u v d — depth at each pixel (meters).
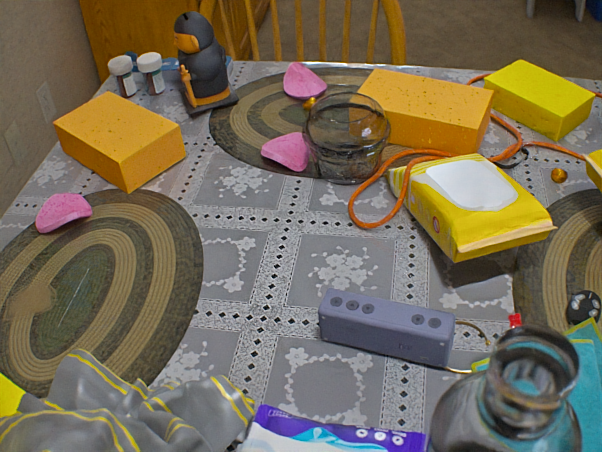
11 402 0.554
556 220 0.756
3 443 0.471
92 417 0.461
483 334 0.637
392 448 0.534
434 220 0.691
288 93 1.002
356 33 2.862
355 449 0.533
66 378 0.591
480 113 0.842
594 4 2.868
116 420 0.473
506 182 0.699
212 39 0.937
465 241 0.635
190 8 1.914
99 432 0.445
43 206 0.824
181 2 1.902
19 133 1.663
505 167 0.836
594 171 0.717
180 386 0.573
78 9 1.967
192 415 0.567
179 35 0.916
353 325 0.612
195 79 0.945
